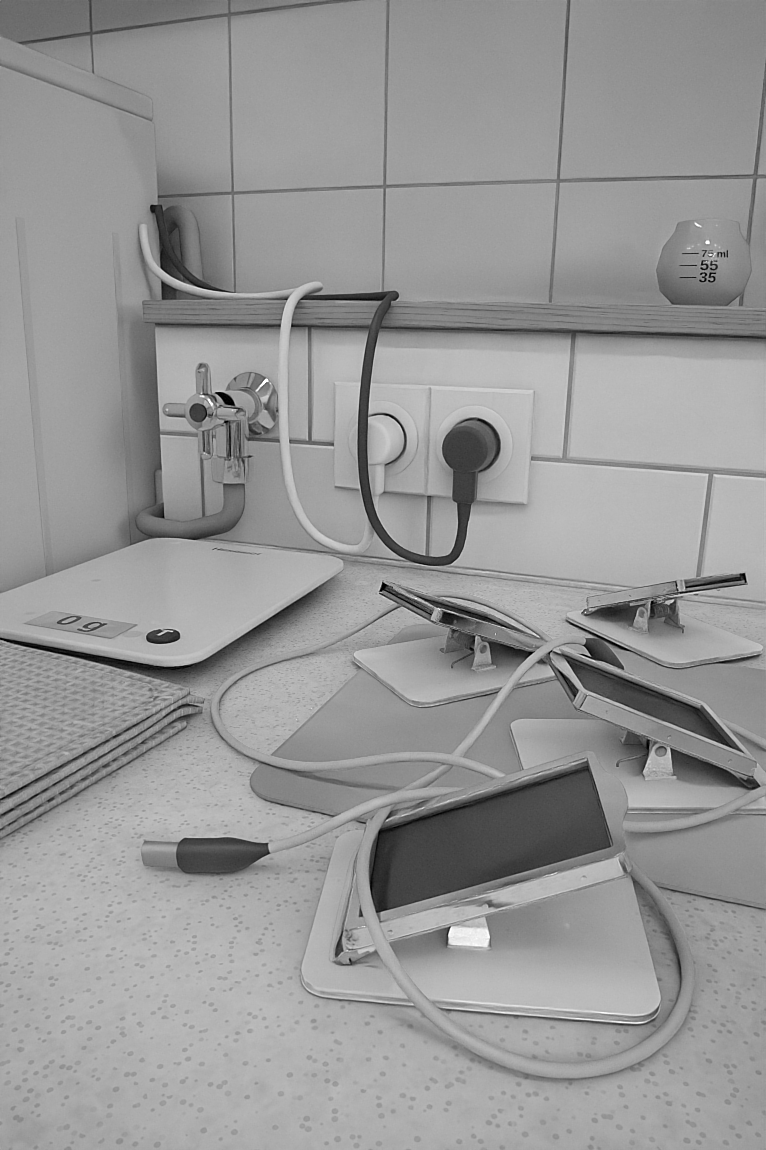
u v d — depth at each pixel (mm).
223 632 467
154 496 797
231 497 661
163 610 501
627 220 670
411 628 525
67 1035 220
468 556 651
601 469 599
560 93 663
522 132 680
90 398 696
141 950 252
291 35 722
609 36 640
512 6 658
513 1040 222
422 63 692
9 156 584
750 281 651
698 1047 220
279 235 773
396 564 669
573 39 649
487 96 682
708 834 313
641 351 570
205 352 684
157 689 389
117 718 360
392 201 730
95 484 715
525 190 690
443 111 696
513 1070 213
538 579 632
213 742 381
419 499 653
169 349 694
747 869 292
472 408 609
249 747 367
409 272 741
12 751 332
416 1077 211
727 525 579
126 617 487
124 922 264
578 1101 204
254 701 424
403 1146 192
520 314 580
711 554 588
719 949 257
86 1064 212
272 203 767
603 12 637
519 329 594
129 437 750
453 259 725
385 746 376
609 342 576
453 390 612
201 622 482
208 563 601
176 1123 196
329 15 707
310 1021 228
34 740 341
